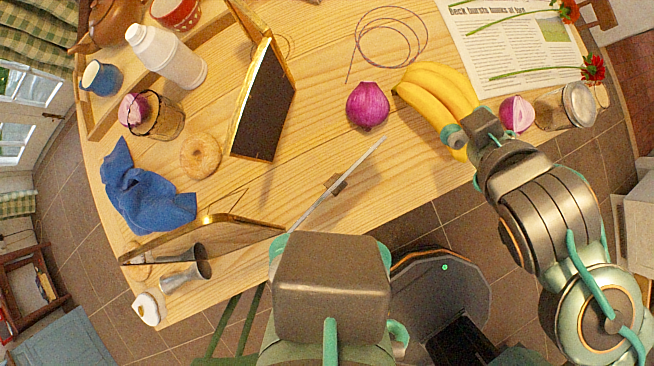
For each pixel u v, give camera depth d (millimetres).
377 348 77
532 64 454
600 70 412
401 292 1011
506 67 447
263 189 427
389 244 1247
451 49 434
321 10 394
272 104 322
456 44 430
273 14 383
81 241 992
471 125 234
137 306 373
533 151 201
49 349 549
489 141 233
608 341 108
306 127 423
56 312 900
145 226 347
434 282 1024
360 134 436
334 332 61
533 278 1395
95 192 368
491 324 1396
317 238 87
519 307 1410
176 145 393
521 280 1383
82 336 909
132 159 379
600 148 1363
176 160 396
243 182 421
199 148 381
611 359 107
